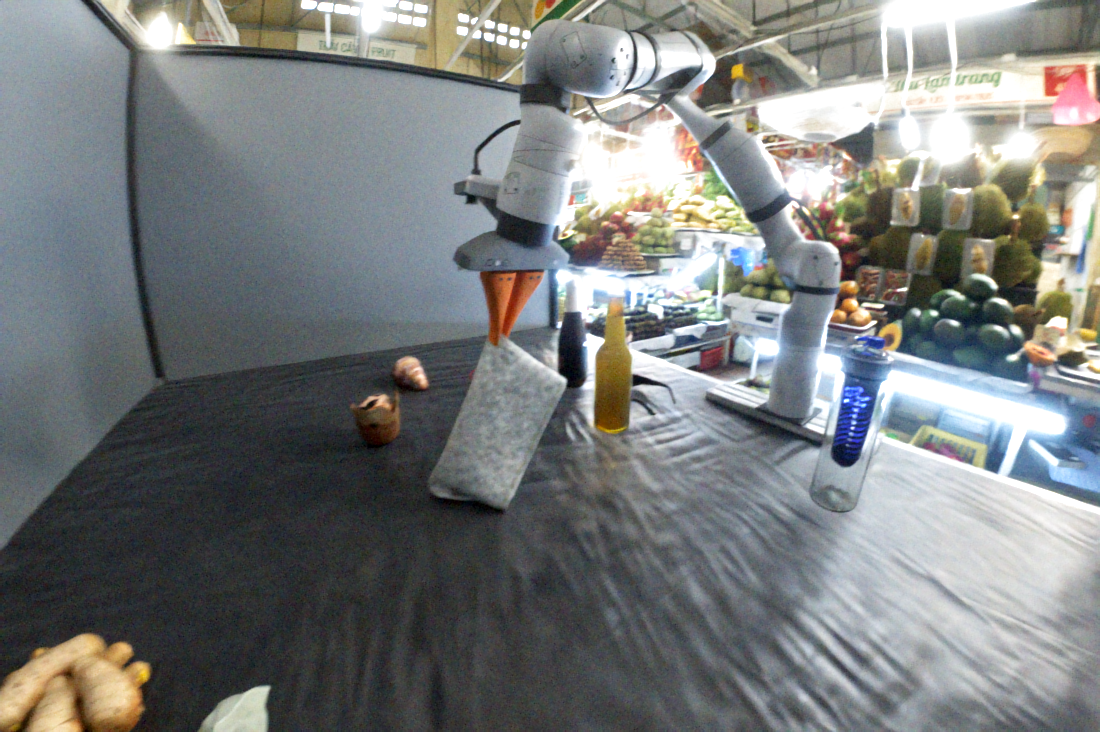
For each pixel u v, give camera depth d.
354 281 1.016
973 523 0.383
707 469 0.564
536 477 0.536
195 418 0.573
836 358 1.438
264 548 0.331
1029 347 0.952
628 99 3.386
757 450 0.616
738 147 0.572
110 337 0.511
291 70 0.781
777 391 0.693
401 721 0.198
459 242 1.200
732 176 0.600
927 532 0.385
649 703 0.231
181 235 0.698
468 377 0.918
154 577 0.246
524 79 0.337
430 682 0.234
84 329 0.428
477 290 1.271
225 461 0.468
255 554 0.319
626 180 6.581
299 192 0.873
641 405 0.796
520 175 0.360
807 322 0.637
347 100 0.894
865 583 0.328
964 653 0.224
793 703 0.220
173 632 0.203
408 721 0.199
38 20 0.232
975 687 0.192
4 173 0.234
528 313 1.414
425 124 1.050
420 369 0.845
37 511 0.247
